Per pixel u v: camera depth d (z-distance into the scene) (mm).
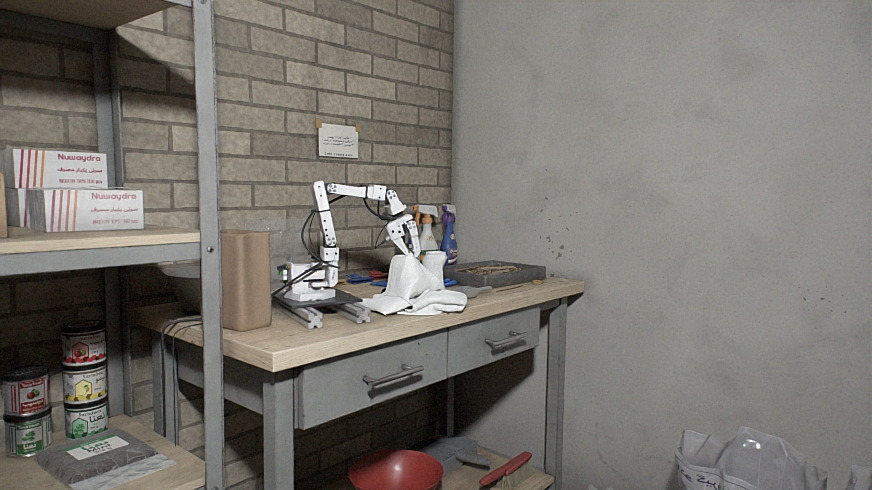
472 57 2129
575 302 1928
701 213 1659
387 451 1819
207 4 1025
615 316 1843
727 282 1628
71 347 1222
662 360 1758
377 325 1235
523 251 2044
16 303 1234
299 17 1682
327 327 1213
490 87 2088
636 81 1752
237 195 1579
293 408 1118
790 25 1497
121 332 1369
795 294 1527
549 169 1957
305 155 1730
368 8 1867
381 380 1197
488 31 2078
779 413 1570
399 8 1966
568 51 1886
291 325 1227
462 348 1459
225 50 1525
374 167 1935
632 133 1769
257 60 1594
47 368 1196
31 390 1166
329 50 1767
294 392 1115
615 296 1838
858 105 1420
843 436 1484
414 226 1392
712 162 1632
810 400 1523
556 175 1942
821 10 1455
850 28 1421
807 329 1516
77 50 1281
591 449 1928
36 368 1199
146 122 1394
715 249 1642
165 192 1438
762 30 1536
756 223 1572
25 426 1165
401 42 1984
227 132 1545
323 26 1745
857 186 1431
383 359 1257
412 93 2041
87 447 1134
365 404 1228
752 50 1553
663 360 1756
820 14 1457
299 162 1717
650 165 1741
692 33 1644
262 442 1697
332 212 1820
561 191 1934
